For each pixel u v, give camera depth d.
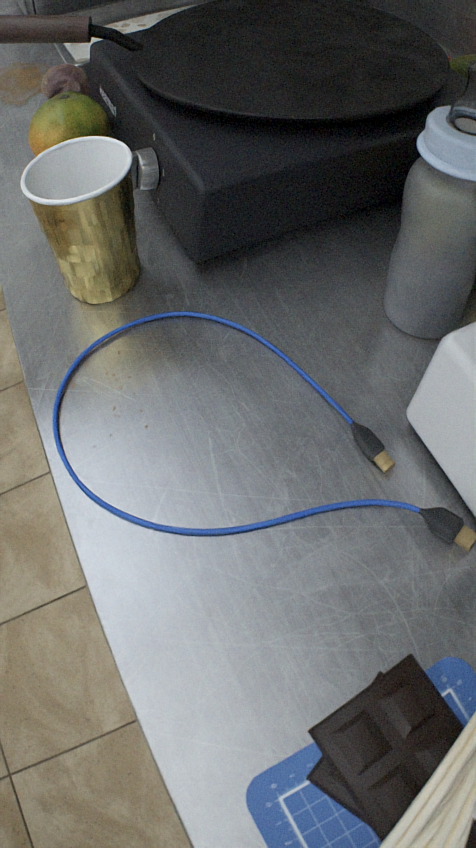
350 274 0.427
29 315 0.406
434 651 0.280
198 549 0.311
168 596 0.297
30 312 0.408
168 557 0.308
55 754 1.014
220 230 0.397
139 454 0.343
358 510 0.324
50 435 0.350
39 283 0.424
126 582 0.300
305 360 0.382
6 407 1.464
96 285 0.393
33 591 1.199
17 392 1.490
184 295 0.414
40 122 0.460
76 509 0.323
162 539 0.314
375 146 0.403
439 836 0.204
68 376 0.371
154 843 0.930
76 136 0.467
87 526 0.318
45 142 0.465
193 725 0.261
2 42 0.433
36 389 0.369
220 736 0.258
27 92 0.615
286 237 0.449
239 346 0.388
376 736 0.243
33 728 1.039
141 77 0.426
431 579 0.301
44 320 0.403
